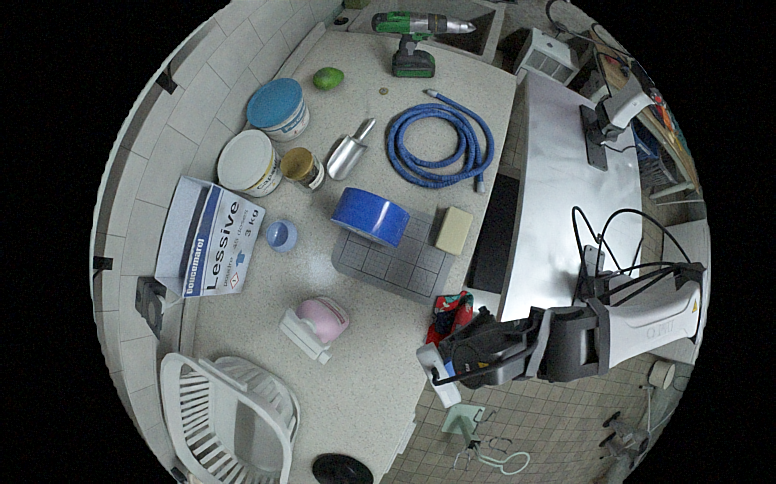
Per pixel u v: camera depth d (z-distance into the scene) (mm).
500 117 643
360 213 496
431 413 1503
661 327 197
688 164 772
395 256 628
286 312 410
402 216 526
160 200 419
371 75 647
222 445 582
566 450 1484
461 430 1391
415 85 646
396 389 621
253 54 481
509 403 1503
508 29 1302
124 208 300
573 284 592
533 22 1103
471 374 282
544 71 1281
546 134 604
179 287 426
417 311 627
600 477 1433
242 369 543
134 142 257
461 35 962
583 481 1463
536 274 593
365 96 645
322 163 638
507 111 644
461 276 629
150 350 457
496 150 639
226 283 546
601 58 786
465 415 1496
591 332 256
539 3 851
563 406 1499
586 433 1488
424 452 1493
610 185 601
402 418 618
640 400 1490
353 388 621
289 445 403
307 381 621
